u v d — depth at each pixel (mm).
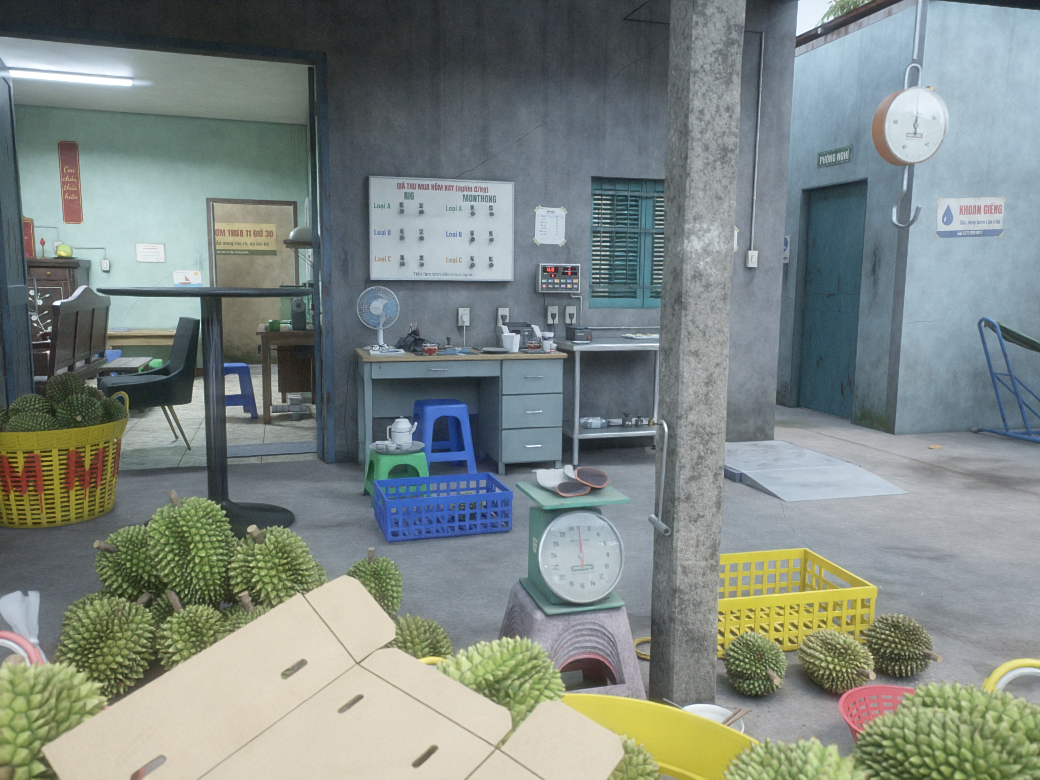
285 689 1170
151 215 9489
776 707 2343
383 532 3812
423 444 4501
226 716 1112
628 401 5848
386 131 5160
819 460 5265
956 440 6312
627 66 5539
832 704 2366
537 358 4960
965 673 2570
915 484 4929
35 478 3873
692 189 2029
